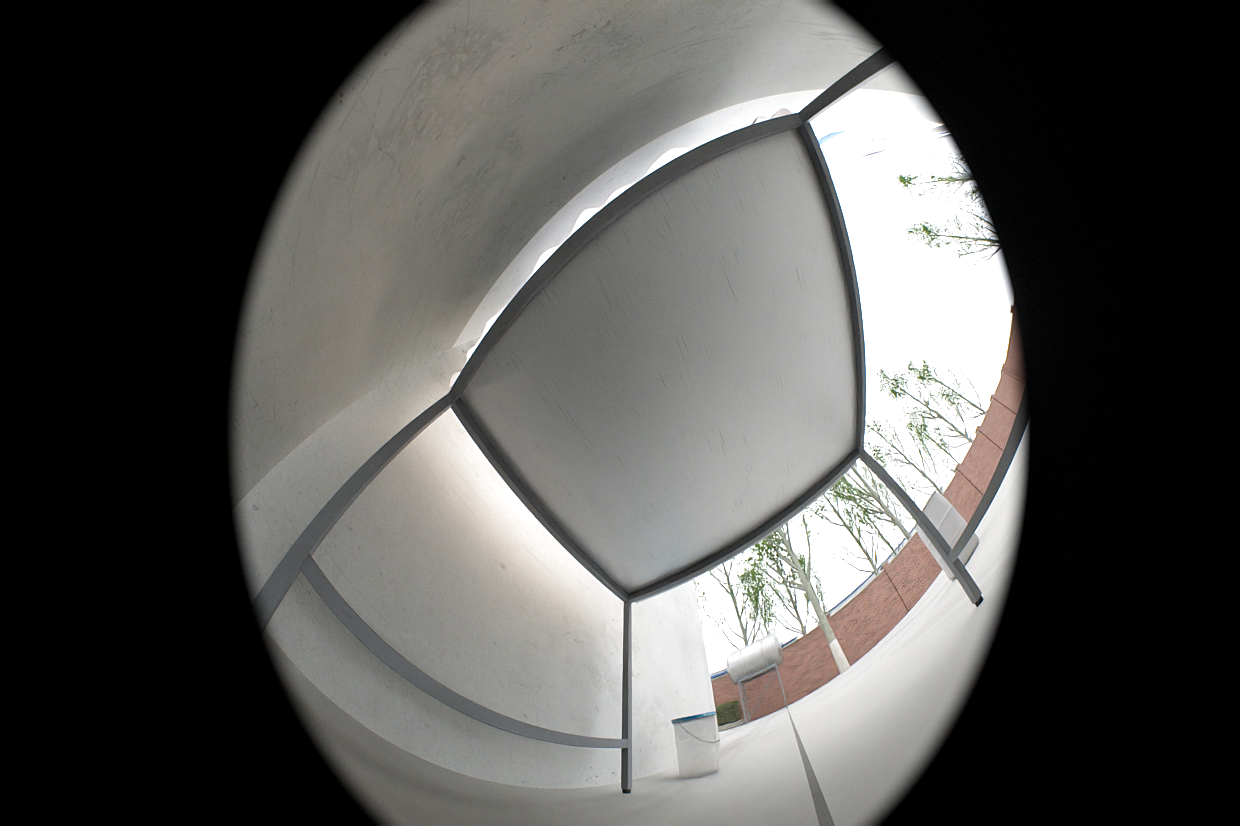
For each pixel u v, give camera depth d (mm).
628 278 553
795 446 765
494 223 489
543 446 767
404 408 585
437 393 762
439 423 733
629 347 631
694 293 565
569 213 779
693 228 490
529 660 651
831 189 342
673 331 611
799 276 513
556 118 292
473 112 157
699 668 1970
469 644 490
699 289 560
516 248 718
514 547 869
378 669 200
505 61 108
